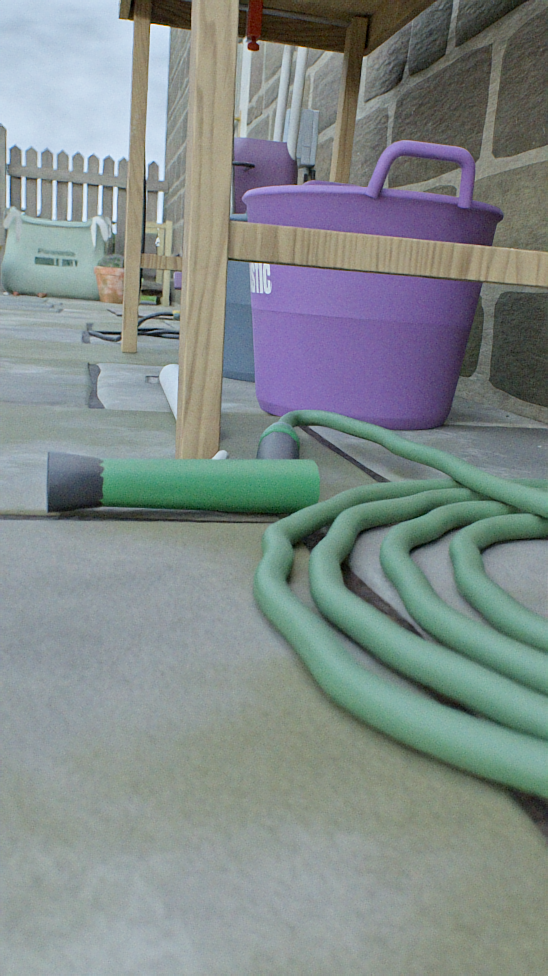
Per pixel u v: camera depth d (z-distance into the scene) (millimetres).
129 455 734
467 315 1008
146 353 1838
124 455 733
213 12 627
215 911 204
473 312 1029
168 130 7002
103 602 393
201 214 646
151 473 534
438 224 922
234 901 208
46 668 322
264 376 1046
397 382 977
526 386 1222
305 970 188
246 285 1358
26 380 1197
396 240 691
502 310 1297
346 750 282
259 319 1035
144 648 347
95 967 185
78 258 6110
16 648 338
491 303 1340
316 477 564
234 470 551
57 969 183
